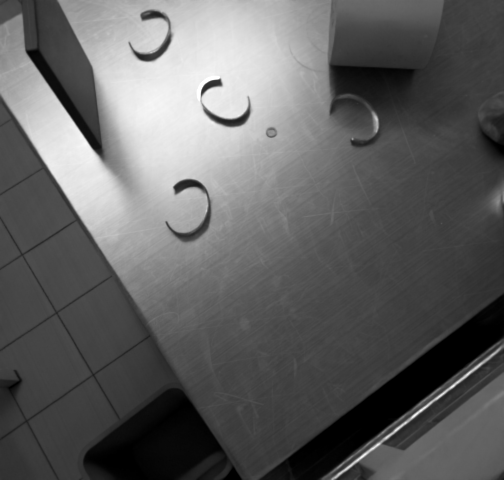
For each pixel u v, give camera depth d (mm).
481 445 279
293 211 563
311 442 1162
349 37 533
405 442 532
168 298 542
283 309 534
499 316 944
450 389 443
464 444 279
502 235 548
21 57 630
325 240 553
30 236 1600
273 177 575
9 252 1588
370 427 780
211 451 1407
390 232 553
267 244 554
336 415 505
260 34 627
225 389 514
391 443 433
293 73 611
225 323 532
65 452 1423
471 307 528
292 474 900
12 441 1435
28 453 1425
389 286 537
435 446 280
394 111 592
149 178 580
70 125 602
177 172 581
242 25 632
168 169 582
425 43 530
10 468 1416
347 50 546
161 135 594
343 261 546
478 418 283
